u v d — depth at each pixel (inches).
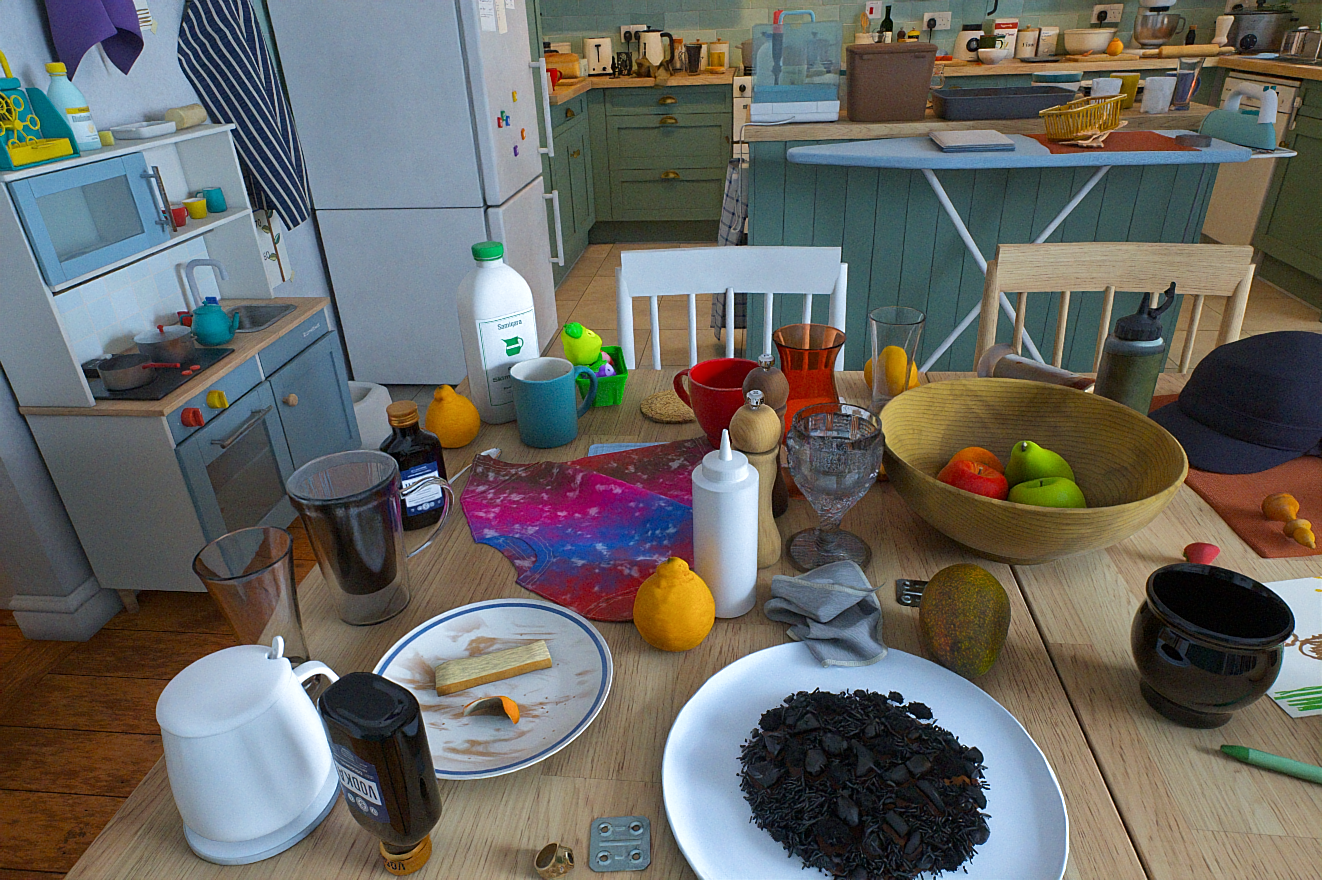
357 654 28.66
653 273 55.75
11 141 61.04
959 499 28.48
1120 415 33.68
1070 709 25.29
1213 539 32.71
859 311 108.14
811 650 27.08
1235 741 24.01
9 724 66.44
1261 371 37.05
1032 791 22.31
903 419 35.54
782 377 32.84
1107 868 20.70
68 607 72.99
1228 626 25.28
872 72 96.33
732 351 57.55
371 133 104.73
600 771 23.86
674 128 178.96
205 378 71.40
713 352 131.43
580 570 31.79
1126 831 21.80
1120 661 26.99
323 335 92.62
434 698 26.33
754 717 25.05
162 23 83.76
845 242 104.19
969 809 21.91
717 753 23.89
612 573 31.60
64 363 65.13
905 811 21.33
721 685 26.10
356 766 19.03
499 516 35.99
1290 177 141.26
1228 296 52.10
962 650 25.57
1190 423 39.05
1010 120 95.31
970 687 25.53
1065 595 30.02
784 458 39.79
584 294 160.83
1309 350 37.00
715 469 27.20
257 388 78.58
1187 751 23.75
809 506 35.92
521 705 25.92
